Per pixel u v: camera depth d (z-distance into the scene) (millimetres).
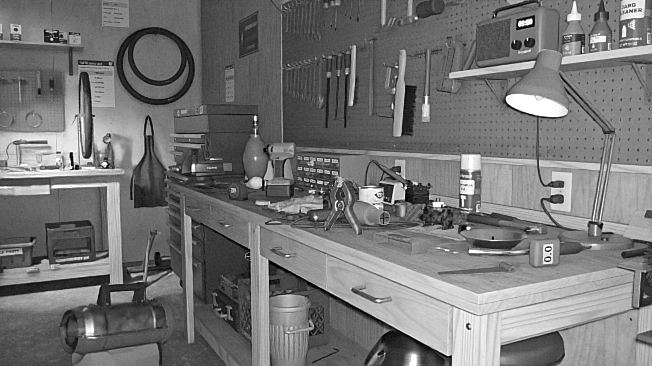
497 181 1800
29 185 3816
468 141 1879
